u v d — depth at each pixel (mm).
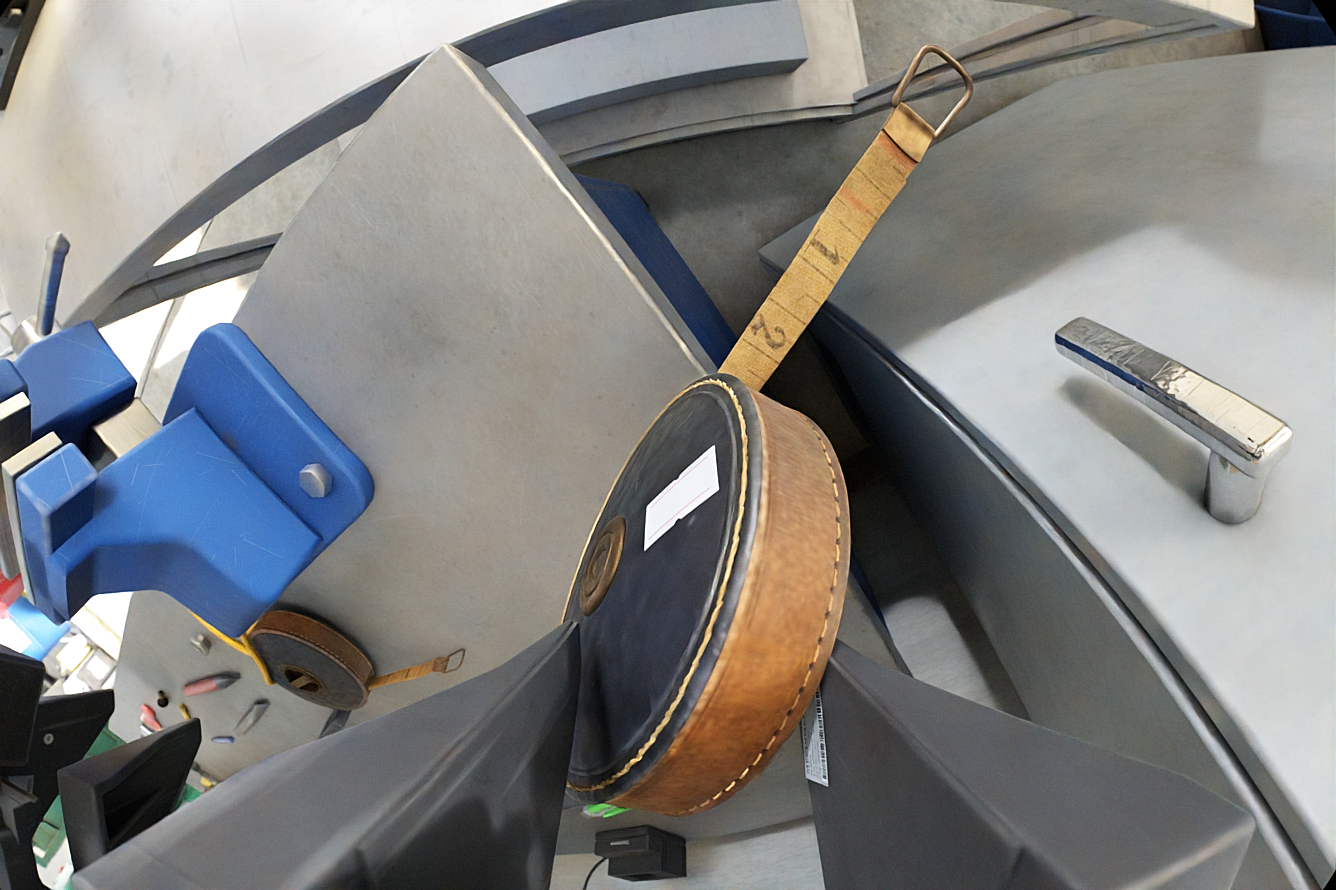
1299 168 129
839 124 791
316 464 199
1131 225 227
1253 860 50
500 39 166
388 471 218
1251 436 80
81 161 146
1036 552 197
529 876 53
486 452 212
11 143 124
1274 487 89
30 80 107
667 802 73
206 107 149
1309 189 119
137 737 724
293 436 192
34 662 57
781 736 68
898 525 944
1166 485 125
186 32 124
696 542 78
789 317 116
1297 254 115
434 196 153
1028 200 347
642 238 455
